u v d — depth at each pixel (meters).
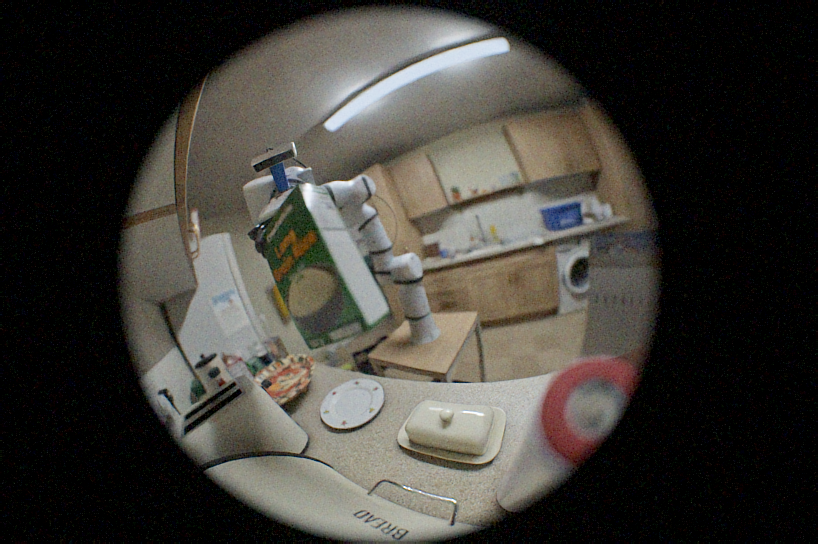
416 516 0.069
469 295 1.784
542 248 1.284
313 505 0.061
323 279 0.164
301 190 0.162
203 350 0.609
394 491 0.134
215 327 0.724
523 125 1.095
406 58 0.538
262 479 0.072
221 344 0.728
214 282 0.776
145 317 0.219
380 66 0.589
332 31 0.246
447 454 0.179
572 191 1.251
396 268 0.781
